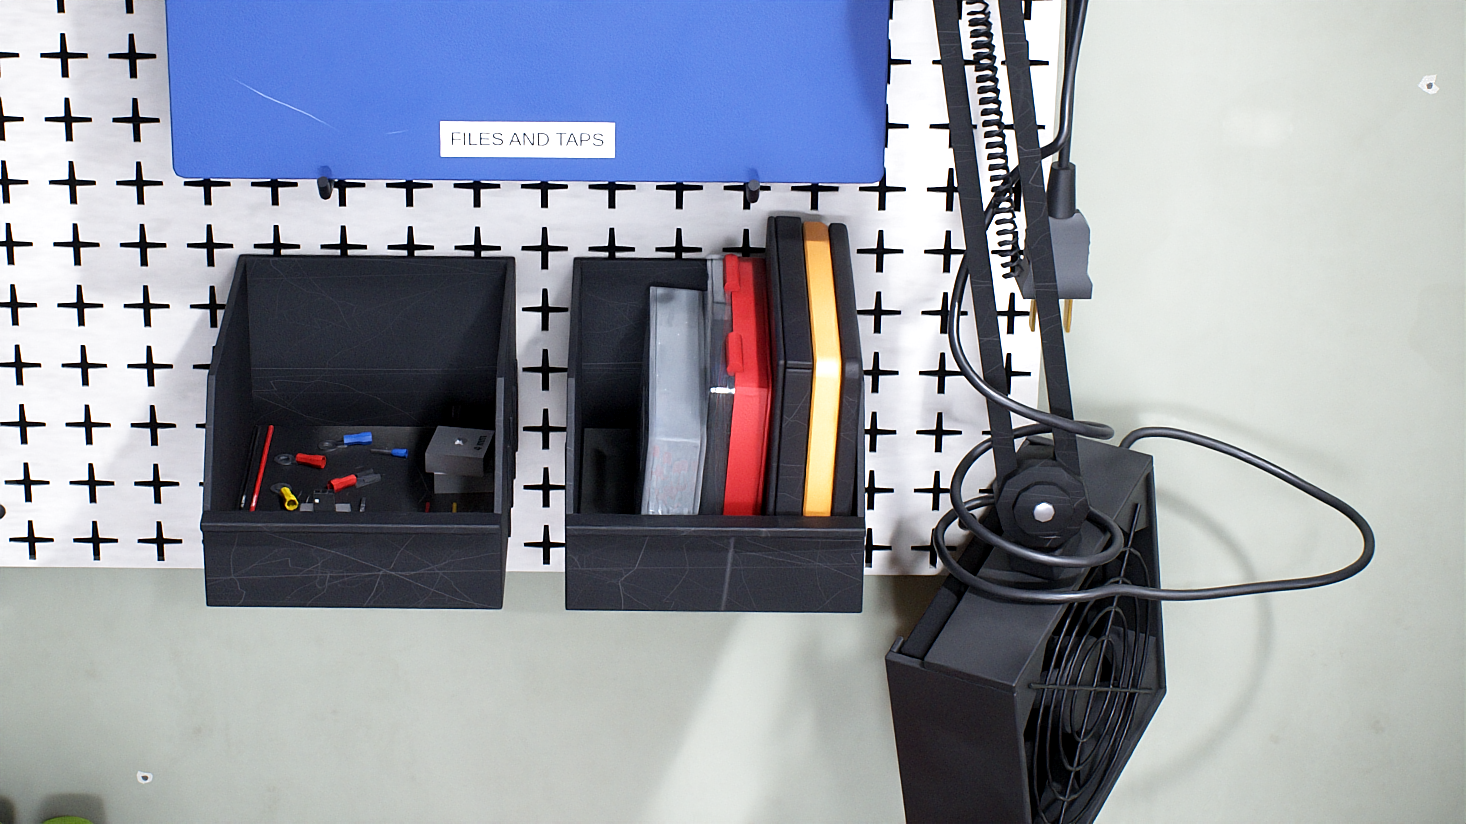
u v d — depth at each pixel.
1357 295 1.357
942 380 1.373
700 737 1.443
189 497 1.376
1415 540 1.401
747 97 1.245
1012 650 1.254
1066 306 1.277
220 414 1.254
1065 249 1.261
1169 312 1.361
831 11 1.233
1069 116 1.229
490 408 1.355
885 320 1.340
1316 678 1.427
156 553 1.386
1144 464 1.319
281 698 1.439
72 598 1.421
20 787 1.458
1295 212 1.343
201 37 1.240
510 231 1.327
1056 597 1.266
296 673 1.434
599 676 1.432
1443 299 1.357
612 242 1.351
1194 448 1.385
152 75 1.303
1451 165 1.334
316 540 1.229
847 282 1.264
